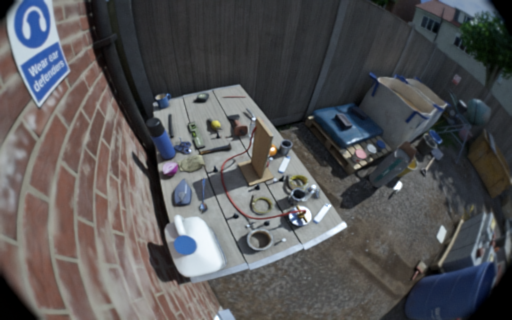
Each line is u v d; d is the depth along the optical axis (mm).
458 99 2596
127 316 165
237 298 933
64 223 185
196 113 1119
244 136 1005
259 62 1361
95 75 457
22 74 100
